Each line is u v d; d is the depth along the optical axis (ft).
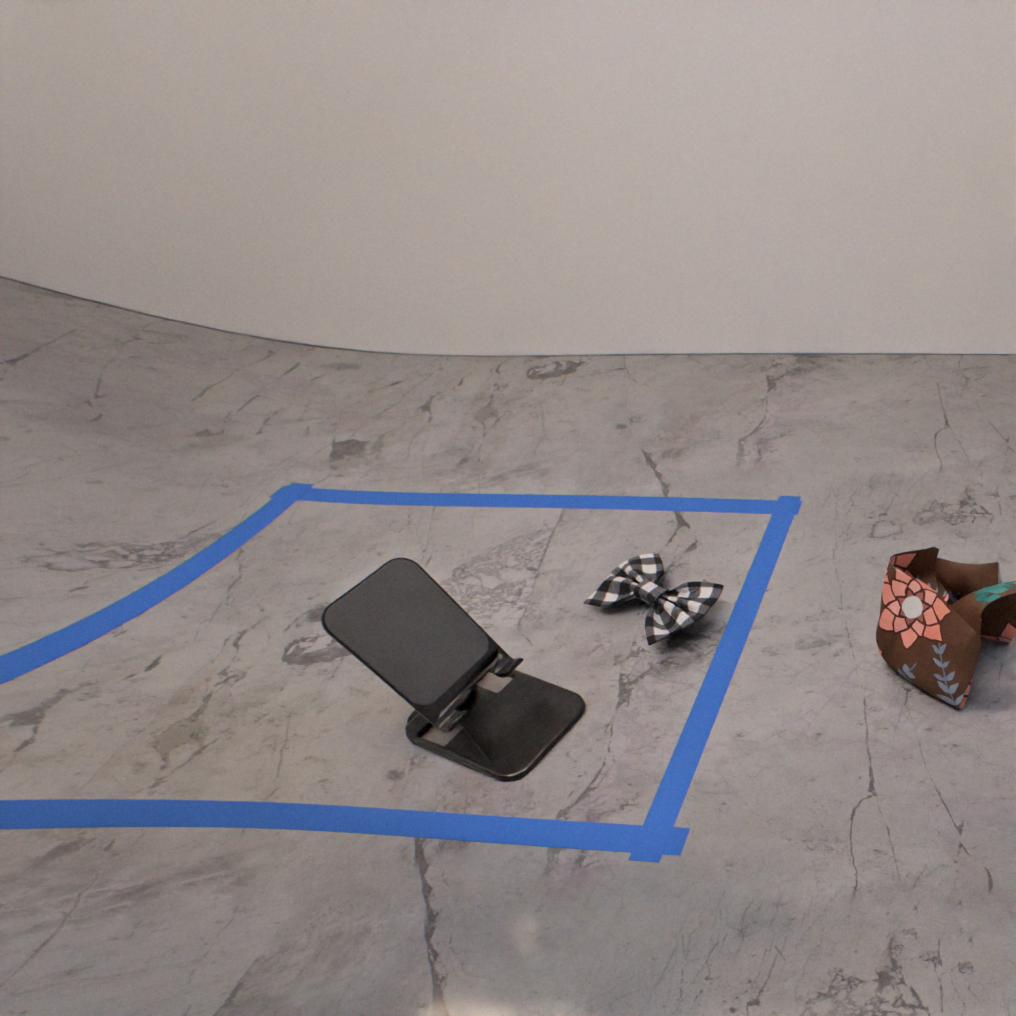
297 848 1.713
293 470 2.623
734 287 2.792
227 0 2.506
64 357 2.954
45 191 2.971
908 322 2.829
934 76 2.283
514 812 1.746
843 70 2.296
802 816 1.704
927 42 2.233
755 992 1.473
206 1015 1.504
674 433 2.661
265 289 3.019
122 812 1.796
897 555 1.829
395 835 1.721
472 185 2.642
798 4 2.216
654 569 2.168
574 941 1.551
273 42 2.531
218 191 2.828
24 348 2.960
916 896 1.576
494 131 2.527
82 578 2.278
